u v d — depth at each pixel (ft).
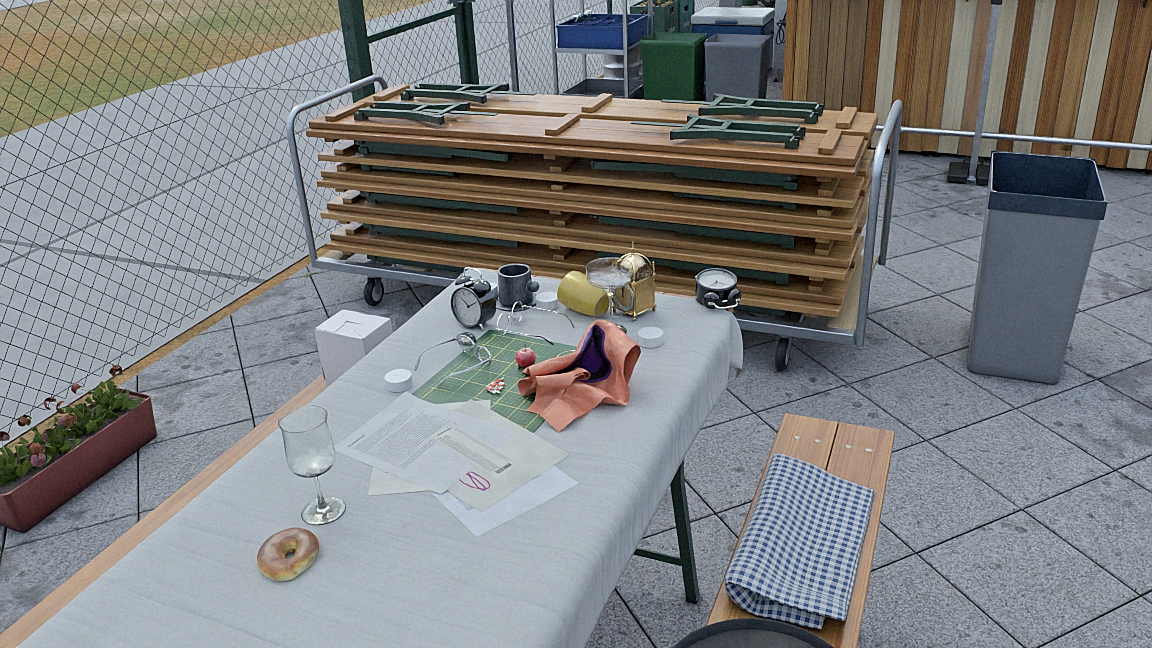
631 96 20.814
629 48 20.042
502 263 12.107
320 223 15.175
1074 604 7.464
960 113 17.435
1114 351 11.069
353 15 14.978
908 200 16.023
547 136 11.081
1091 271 13.107
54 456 9.367
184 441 10.367
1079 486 8.832
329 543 4.861
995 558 8.013
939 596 7.649
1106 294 12.433
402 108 12.402
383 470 5.420
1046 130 16.950
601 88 22.276
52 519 9.184
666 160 10.438
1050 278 9.915
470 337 6.768
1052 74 16.490
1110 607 7.406
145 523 6.606
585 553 4.669
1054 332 10.174
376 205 12.714
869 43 17.539
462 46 18.466
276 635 4.285
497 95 13.113
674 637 7.428
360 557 4.751
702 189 10.579
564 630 4.320
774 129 10.548
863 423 10.002
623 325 6.919
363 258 14.906
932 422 9.944
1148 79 15.892
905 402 10.325
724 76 19.482
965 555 8.073
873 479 6.646
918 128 17.490
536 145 11.079
